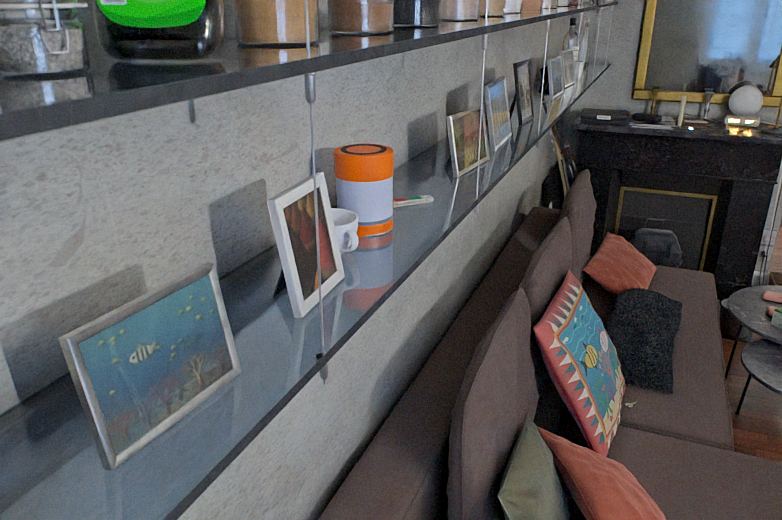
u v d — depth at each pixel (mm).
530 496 1374
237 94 945
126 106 427
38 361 692
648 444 1906
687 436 1954
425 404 1708
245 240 1019
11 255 644
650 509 1470
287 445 1253
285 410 1225
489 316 2169
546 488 1449
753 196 3440
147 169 799
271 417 668
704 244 3736
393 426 1625
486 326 2104
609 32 3589
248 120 979
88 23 689
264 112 1016
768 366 2492
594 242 3849
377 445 1557
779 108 3302
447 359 1914
